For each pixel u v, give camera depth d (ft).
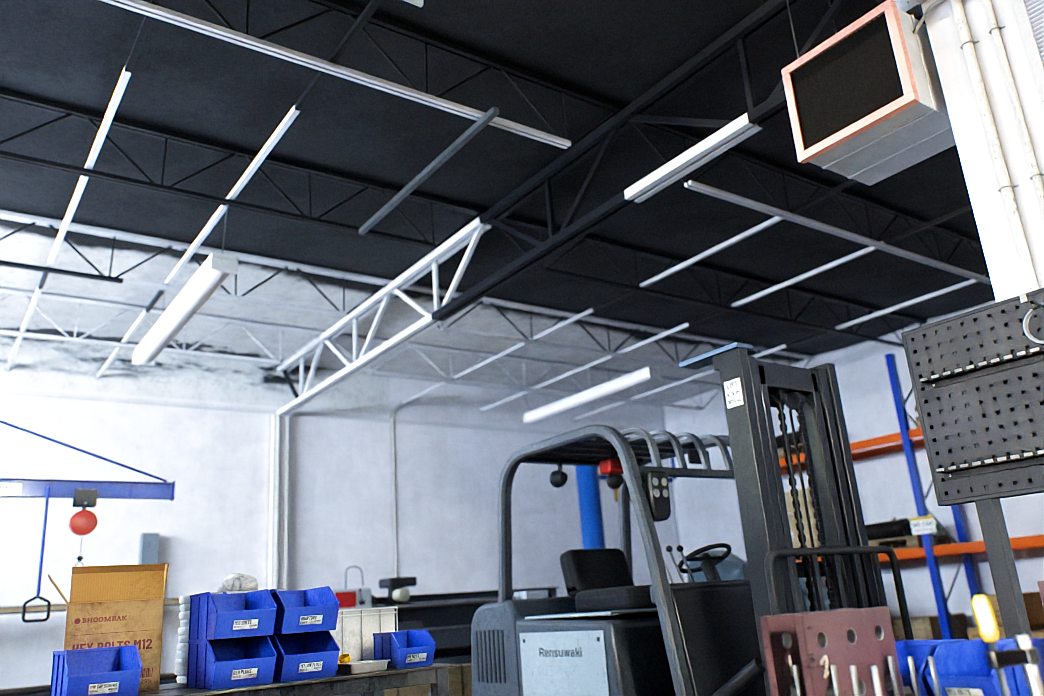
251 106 18.417
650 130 20.711
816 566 13.076
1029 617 30.394
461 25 16.456
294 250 25.778
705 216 25.108
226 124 19.107
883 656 5.844
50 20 15.369
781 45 17.666
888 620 5.993
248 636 8.984
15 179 20.504
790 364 40.707
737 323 35.267
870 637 5.820
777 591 12.751
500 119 17.186
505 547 17.819
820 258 29.157
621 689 14.437
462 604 30.622
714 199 24.149
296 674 9.128
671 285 30.676
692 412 48.150
